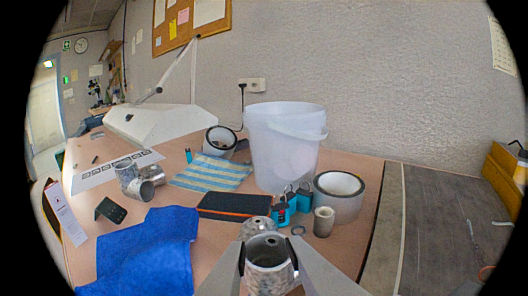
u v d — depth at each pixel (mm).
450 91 473
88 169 543
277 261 254
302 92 793
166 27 1164
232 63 943
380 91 624
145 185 433
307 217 378
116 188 447
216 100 1089
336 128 762
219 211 356
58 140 3350
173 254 243
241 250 101
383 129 659
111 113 514
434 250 198
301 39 717
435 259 182
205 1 894
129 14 1579
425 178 399
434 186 360
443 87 485
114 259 220
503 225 163
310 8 649
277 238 217
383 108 636
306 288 69
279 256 226
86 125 1171
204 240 313
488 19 262
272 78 848
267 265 253
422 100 545
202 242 308
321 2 618
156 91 529
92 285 134
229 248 101
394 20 505
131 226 312
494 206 225
